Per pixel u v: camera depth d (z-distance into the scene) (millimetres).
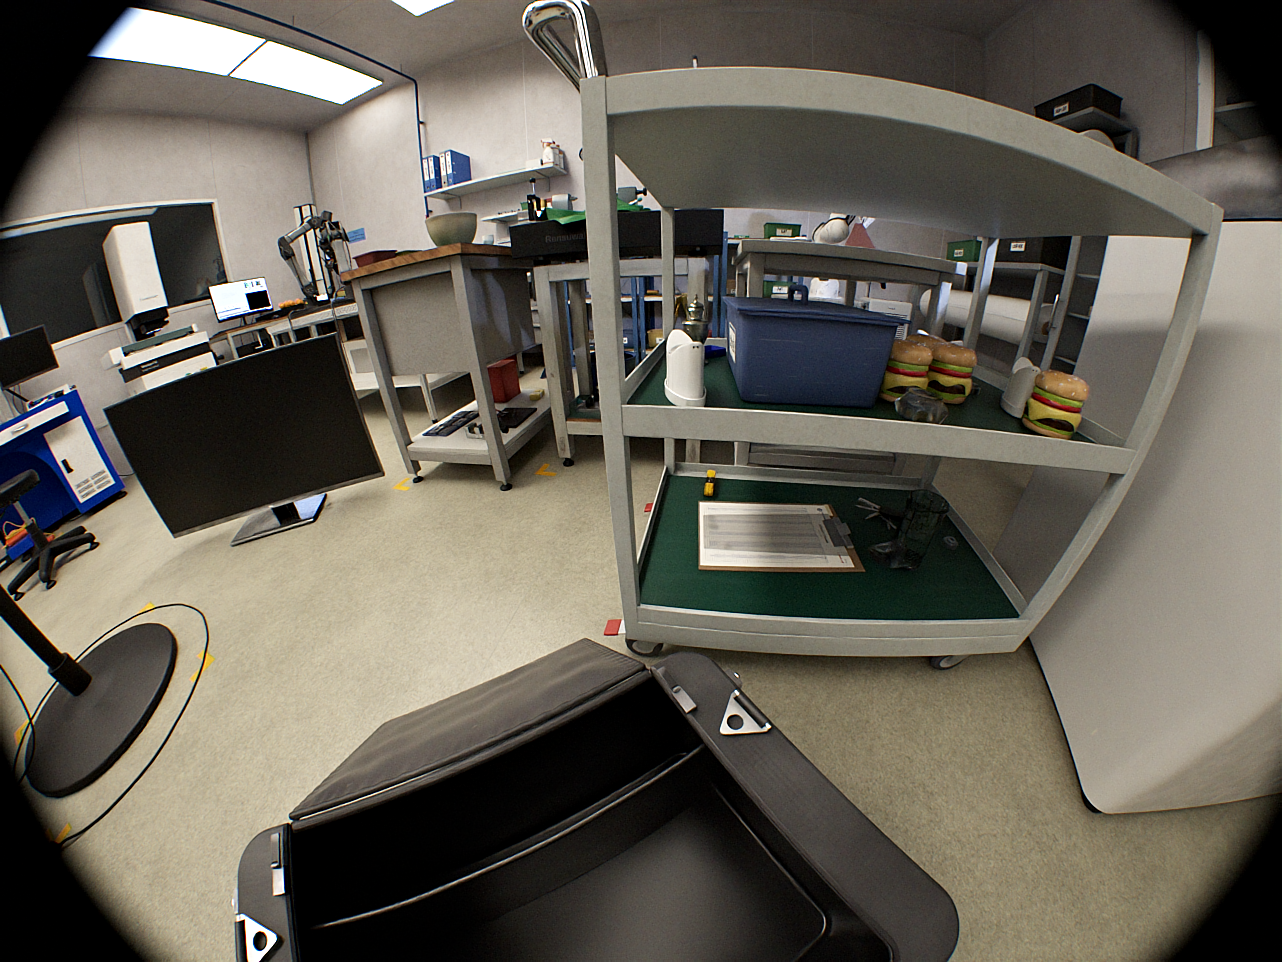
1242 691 133
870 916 150
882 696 569
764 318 405
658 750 474
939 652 518
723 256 2313
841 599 580
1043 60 980
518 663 663
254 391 865
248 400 863
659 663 360
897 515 758
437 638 702
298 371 924
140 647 477
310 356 928
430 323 1002
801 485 909
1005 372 2021
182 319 1775
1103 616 401
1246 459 181
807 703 578
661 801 328
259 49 1001
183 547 885
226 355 2241
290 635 656
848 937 225
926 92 191
